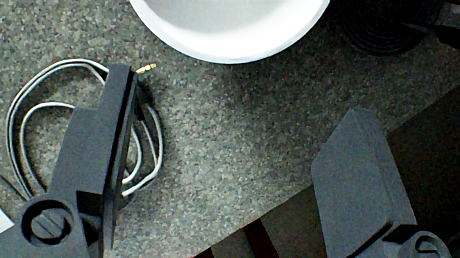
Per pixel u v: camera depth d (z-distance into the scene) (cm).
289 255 168.4
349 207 9.9
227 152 28.3
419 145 159.8
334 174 11.0
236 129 27.6
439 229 191.6
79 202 6.9
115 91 8.5
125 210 28.3
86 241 6.2
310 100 28.1
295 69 26.7
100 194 6.7
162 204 28.9
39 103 23.3
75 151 8.1
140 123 25.7
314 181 12.2
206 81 25.5
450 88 31.1
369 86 28.9
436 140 161.4
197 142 27.3
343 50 27.0
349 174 10.2
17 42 21.4
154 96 25.1
